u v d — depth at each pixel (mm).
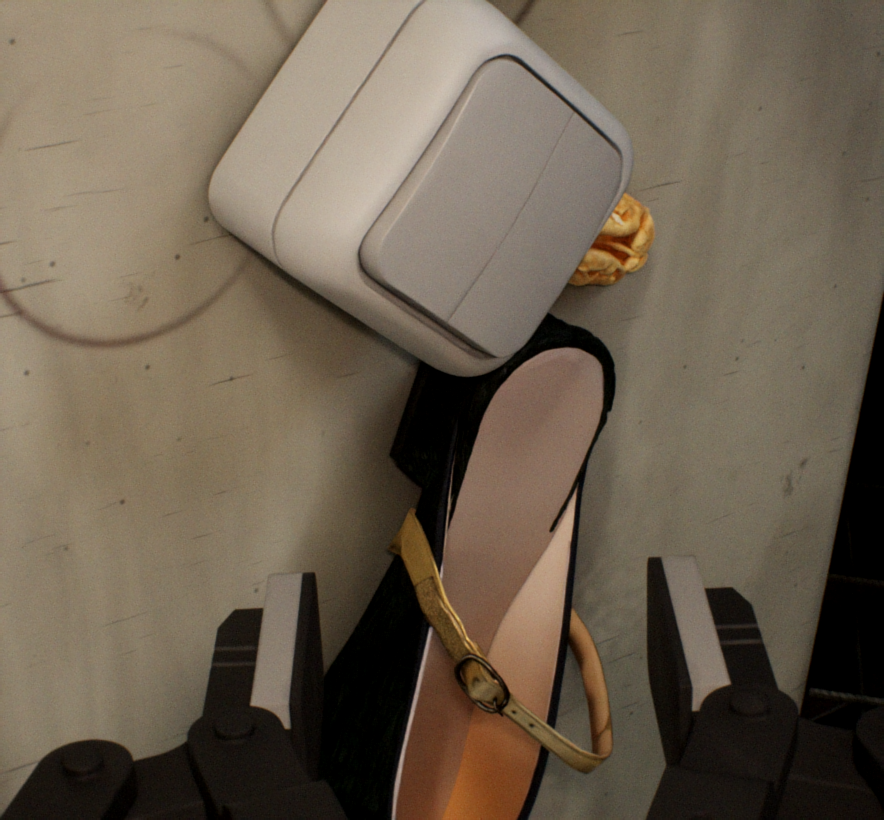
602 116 463
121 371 474
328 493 535
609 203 474
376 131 433
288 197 443
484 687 511
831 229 620
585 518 608
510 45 435
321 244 433
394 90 434
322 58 453
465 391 518
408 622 529
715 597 271
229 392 498
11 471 467
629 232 543
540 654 569
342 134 438
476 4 437
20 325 451
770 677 252
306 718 251
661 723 269
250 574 531
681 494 633
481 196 441
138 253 462
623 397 594
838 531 1054
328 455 529
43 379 461
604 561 624
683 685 244
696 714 245
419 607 526
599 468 602
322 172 437
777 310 622
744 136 575
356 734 541
